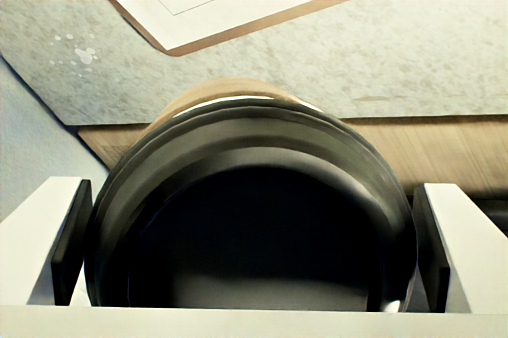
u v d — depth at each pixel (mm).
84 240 188
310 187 171
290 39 416
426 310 543
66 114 558
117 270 169
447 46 380
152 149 174
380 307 177
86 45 487
